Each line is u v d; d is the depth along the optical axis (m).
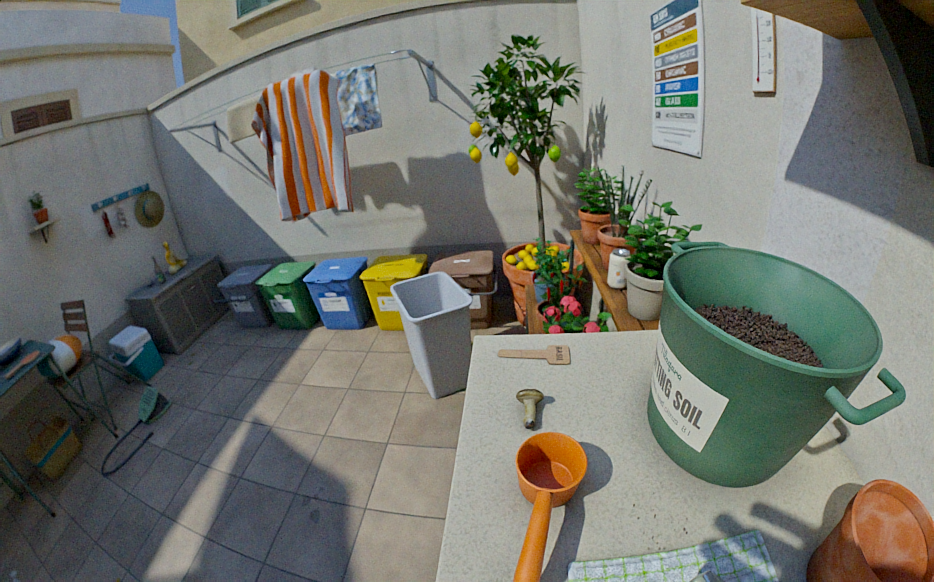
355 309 2.139
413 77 1.792
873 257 0.234
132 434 1.327
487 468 0.361
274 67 1.777
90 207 1.531
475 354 0.554
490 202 2.145
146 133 1.957
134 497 0.976
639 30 0.831
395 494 1.154
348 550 0.940
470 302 1.428
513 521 0.299
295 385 1.752
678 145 0.754
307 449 1.353
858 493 0.139
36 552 0.484
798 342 0.299
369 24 1.630
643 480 0.315
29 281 1.055
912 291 0.174
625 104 1.107
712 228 0.654
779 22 0.295
